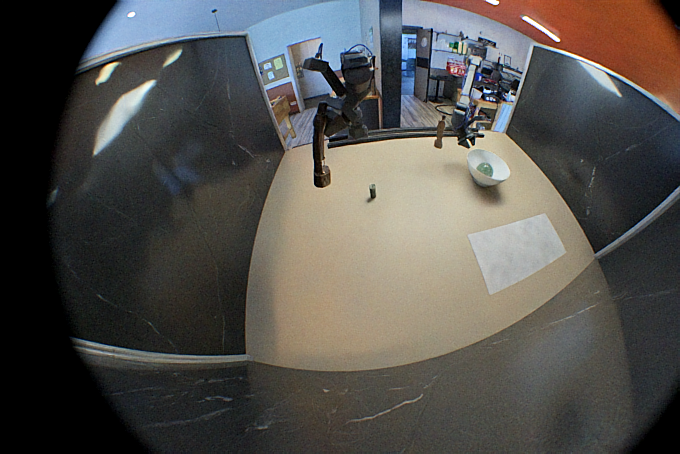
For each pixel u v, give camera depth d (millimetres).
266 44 2107
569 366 74
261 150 757
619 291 107
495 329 429
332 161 959
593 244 535
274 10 1309
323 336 440
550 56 474
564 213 709
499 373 163
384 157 964
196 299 247
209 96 310
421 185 827
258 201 721
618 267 182
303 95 4657
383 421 113
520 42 2521
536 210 728
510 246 615
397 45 930
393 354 412
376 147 1030
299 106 3842
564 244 590
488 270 563
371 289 546
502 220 697
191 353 144
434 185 827
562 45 1483
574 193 675
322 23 2155
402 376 290
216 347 240
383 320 482
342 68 304
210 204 389
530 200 770
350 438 76
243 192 599
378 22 838
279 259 600
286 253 618
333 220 714
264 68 2598
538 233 641
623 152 273
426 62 3120
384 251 630
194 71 195
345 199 781
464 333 438
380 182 842
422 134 1081
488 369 196
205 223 357
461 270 575
